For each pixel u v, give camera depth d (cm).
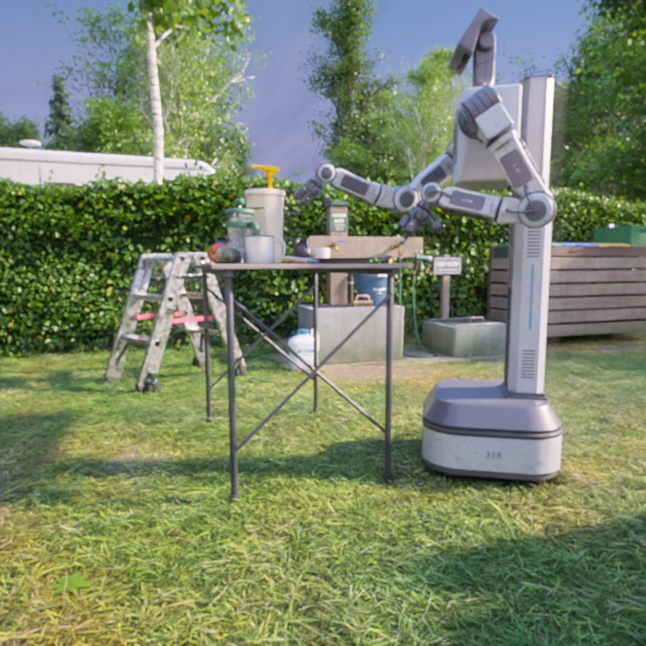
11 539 132.5
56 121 4961.4
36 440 208.2
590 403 259.8
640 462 180.9
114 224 383.7
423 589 109.2
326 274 436.0
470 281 478.7
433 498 154.8
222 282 411.0
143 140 1396.7
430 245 463.9
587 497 154.9
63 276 378.2
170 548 124.1
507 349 175.3
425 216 157.6
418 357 387.5
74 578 115.1
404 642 94.3
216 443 199.1
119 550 124.5
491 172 158.7
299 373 333.9
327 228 407.7
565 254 425.1
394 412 245.9
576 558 122.7
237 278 414.8
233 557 120.3
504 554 124.6
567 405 254.9
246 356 399.2
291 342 339.2
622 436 209.7
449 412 163.8
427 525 135.2
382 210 433.3
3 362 367.4
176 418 234.1
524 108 160.7
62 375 323.8
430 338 420.3
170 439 206.3
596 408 249.8
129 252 387.4
